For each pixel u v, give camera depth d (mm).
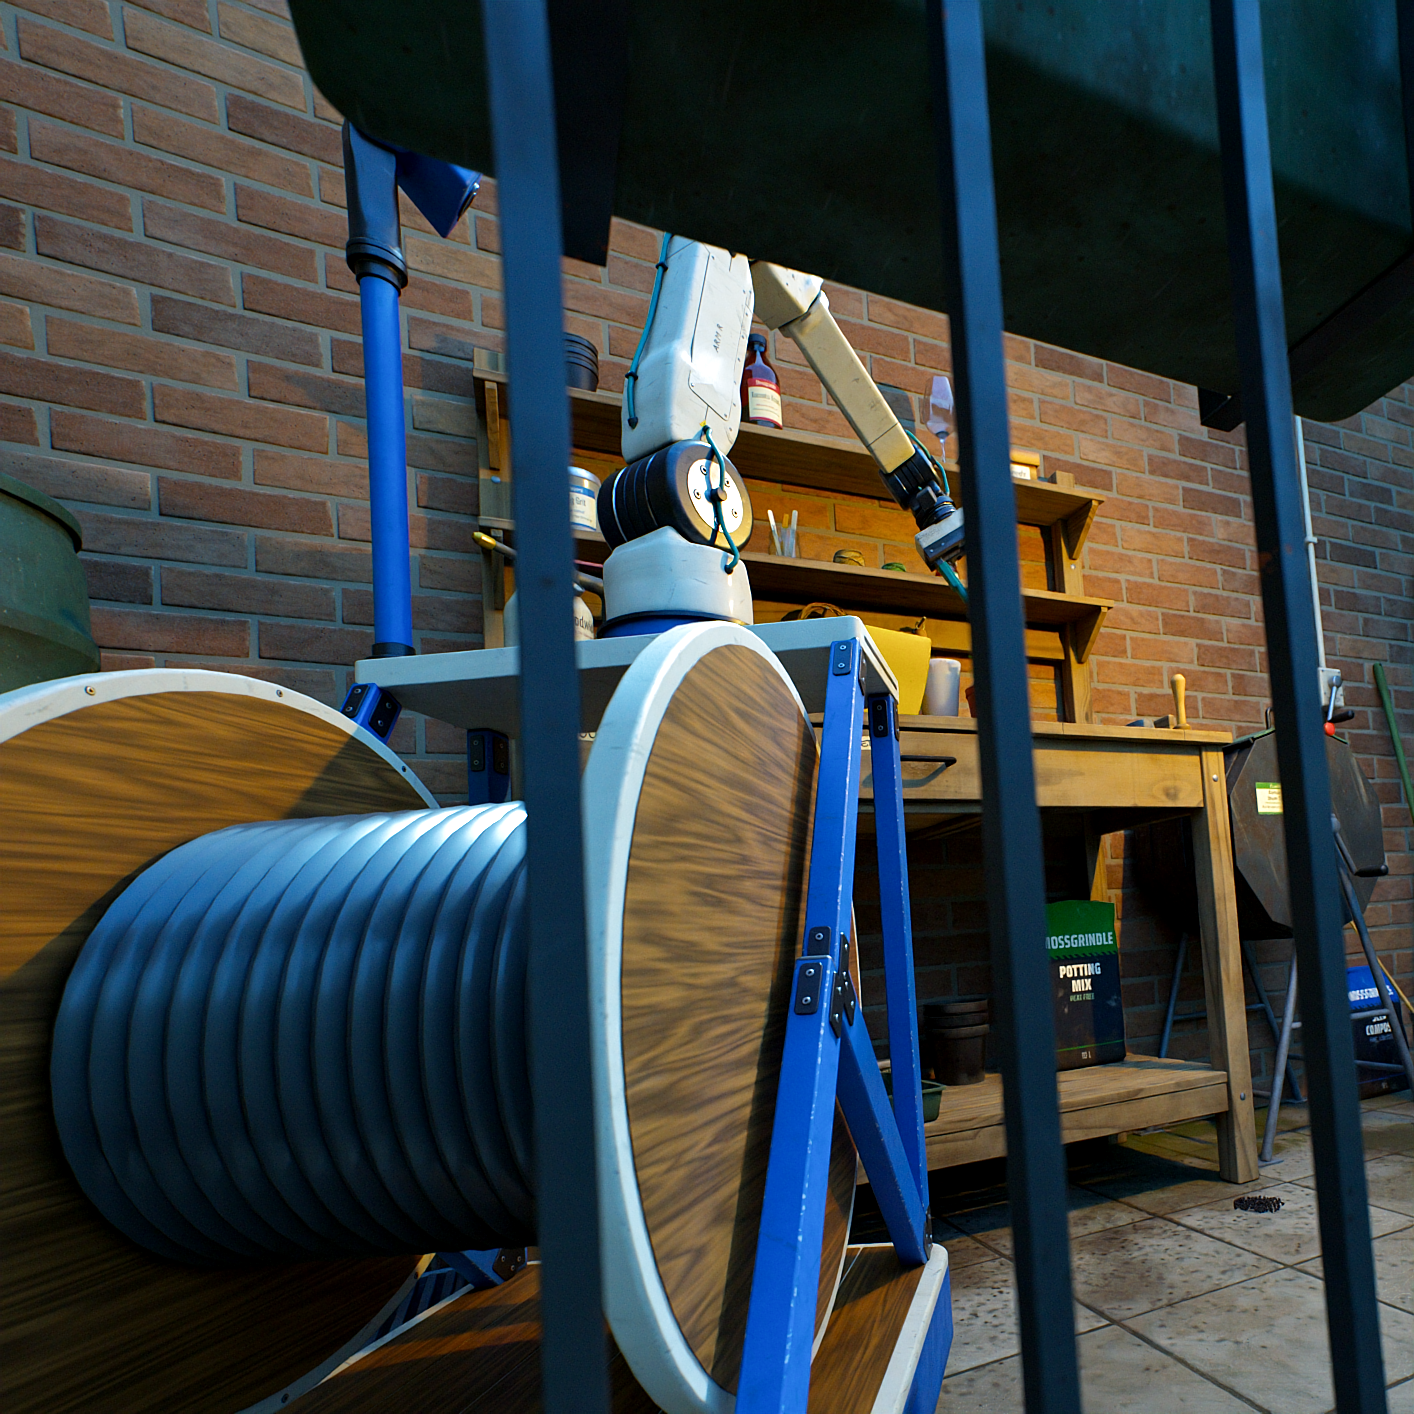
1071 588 2215
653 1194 450
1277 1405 940
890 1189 881
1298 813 294
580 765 191
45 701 571
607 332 1815
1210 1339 1098
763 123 355
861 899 1953
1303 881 293
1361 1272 283
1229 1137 1749
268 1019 552
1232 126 311
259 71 1590
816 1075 616
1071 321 481
